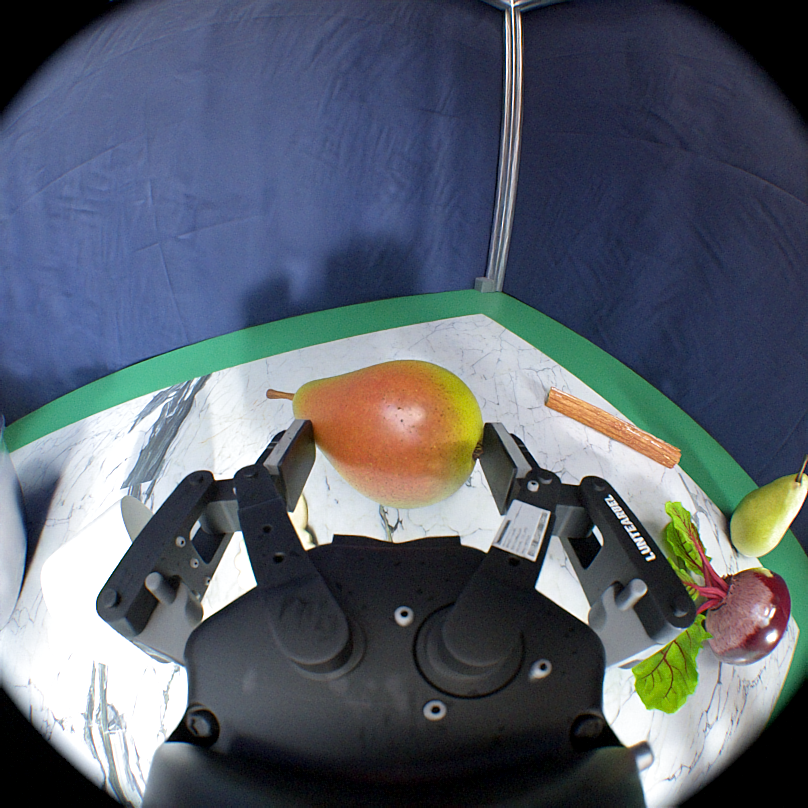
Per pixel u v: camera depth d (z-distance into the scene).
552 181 0.360
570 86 0.216
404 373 0.105
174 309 0.339
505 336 0.399
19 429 0.191
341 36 0.172
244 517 0.056
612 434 0.234
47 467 0.160
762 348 0.148
